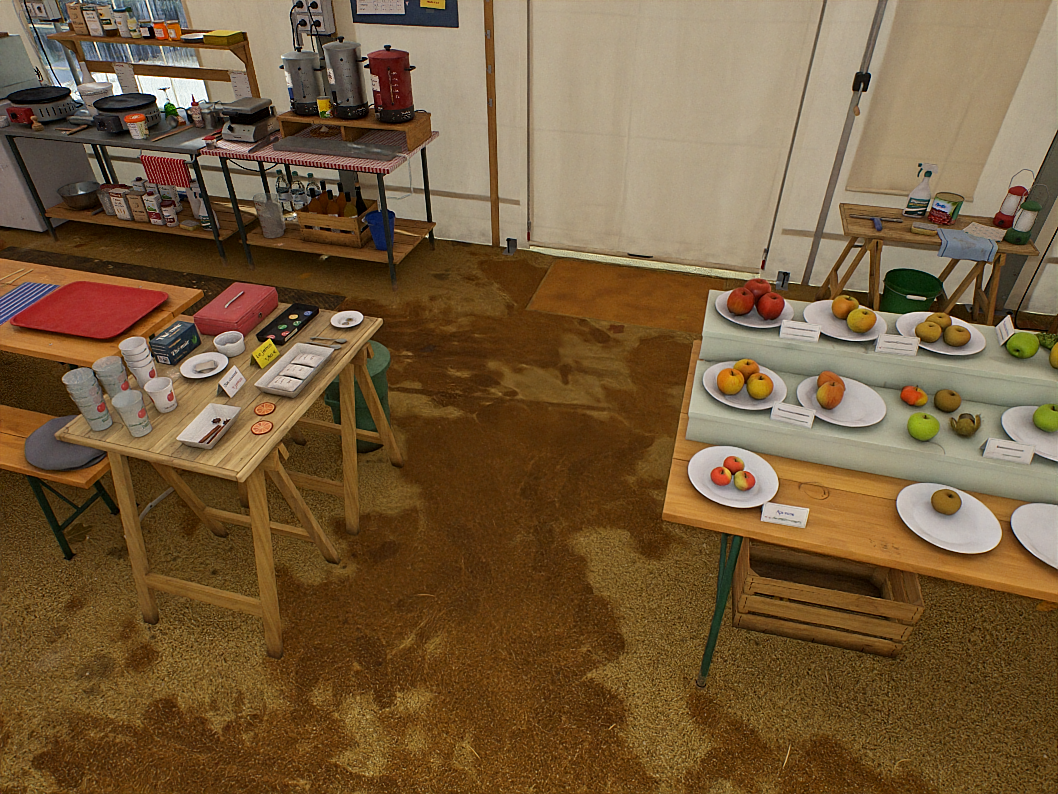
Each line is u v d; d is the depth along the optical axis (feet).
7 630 7.384
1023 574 4.861
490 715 6.609
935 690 6.789
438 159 14.253
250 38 13.879
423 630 7.359
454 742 6.404
